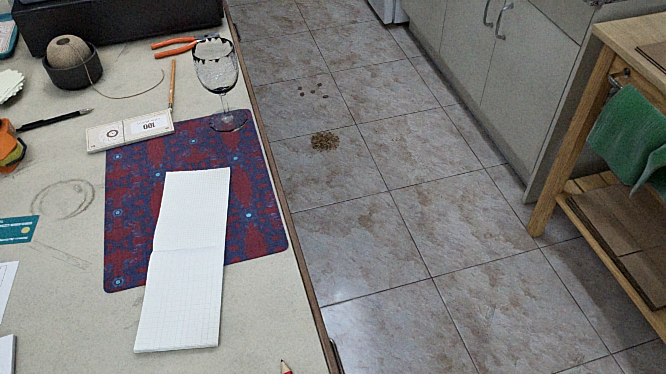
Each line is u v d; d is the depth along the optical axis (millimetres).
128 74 1062
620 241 1539
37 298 703
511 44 1837
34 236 777
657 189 1203
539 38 1672
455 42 2253
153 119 946
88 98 1010
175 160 882
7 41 1154
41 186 848
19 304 697
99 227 787
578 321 1658
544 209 1767
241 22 2980
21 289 713
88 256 750
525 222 1941
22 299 702
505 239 1889
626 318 1661
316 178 2116
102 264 740
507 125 1988
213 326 663
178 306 686
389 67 2644
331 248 1876
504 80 1936
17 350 651
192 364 636
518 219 1952
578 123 1492
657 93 1203
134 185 843
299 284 712
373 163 2170
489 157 2183
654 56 1187
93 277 725
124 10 1088
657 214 1607
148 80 1046
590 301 1707
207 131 932
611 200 1650
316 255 1856
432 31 2457
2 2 1296
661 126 1125
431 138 2270
